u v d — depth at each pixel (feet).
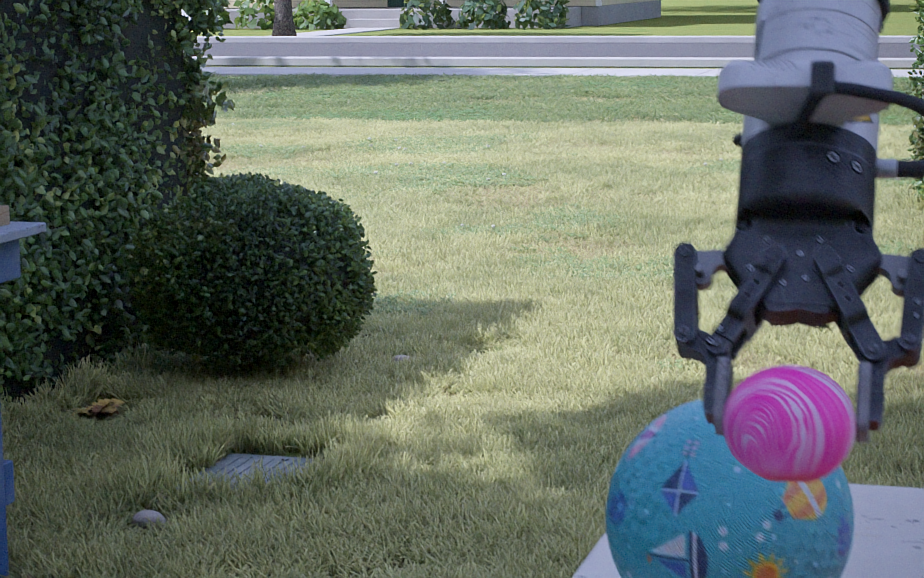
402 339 20.520
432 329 20.797
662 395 17.931
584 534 13.478
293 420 17.443
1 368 17.250
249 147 43.772
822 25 3.481
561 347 20.126
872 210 3.383
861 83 3.259
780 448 3.125
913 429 16.552
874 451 15.650
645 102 56.938
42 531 13.812
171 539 13.382
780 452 3.128
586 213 31.069
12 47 17.629
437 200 33.339
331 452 15.074
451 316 21.318
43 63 18.239
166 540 13.407
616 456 15.534
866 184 3.376
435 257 26.717
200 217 18.183
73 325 18.654
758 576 4.275
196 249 18.074
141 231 18.903
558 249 27.245
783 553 4.272
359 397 17.976
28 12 17.895
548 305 22.492
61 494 14.509
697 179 36.007
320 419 16.185
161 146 20.820
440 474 14.827
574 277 25.339
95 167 19.287
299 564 12.853
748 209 3.424
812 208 3.348
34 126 18.043
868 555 5.309
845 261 3.342
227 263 17.976
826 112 3.347
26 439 16.530
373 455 15.546
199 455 15.717
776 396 3.133
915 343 3.243
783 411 3.120
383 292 23.931
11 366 17.348
